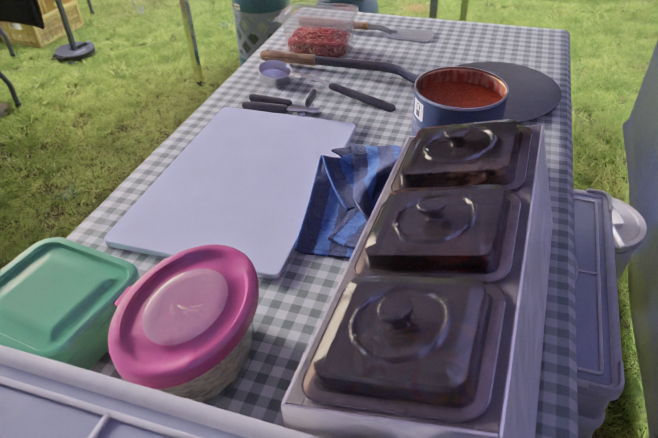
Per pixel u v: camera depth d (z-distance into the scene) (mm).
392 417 480
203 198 963
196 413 540
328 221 919
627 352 1568
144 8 3859
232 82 1330
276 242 871
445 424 460
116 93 2906
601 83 2833
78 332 661
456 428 455
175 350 606
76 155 2445
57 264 755
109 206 972
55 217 2137
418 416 471
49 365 587
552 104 1187
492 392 471
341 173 1009
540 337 695
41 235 2035
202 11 3842
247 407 665
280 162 1043
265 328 756
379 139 1119
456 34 1524
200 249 723
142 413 546
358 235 877
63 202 2188
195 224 910
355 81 1320
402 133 1134
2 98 2866
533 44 1459
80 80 3008
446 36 1515
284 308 783
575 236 1303
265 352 726
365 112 1205
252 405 667
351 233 883
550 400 662
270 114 1184
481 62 1361
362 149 1047
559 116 1170
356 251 683
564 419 643
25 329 673
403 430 480
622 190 2164
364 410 494
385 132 1139
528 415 576
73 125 2677
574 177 2226
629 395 1491
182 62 3158
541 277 723
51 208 2181
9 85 2730
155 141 2533
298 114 1196
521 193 682
